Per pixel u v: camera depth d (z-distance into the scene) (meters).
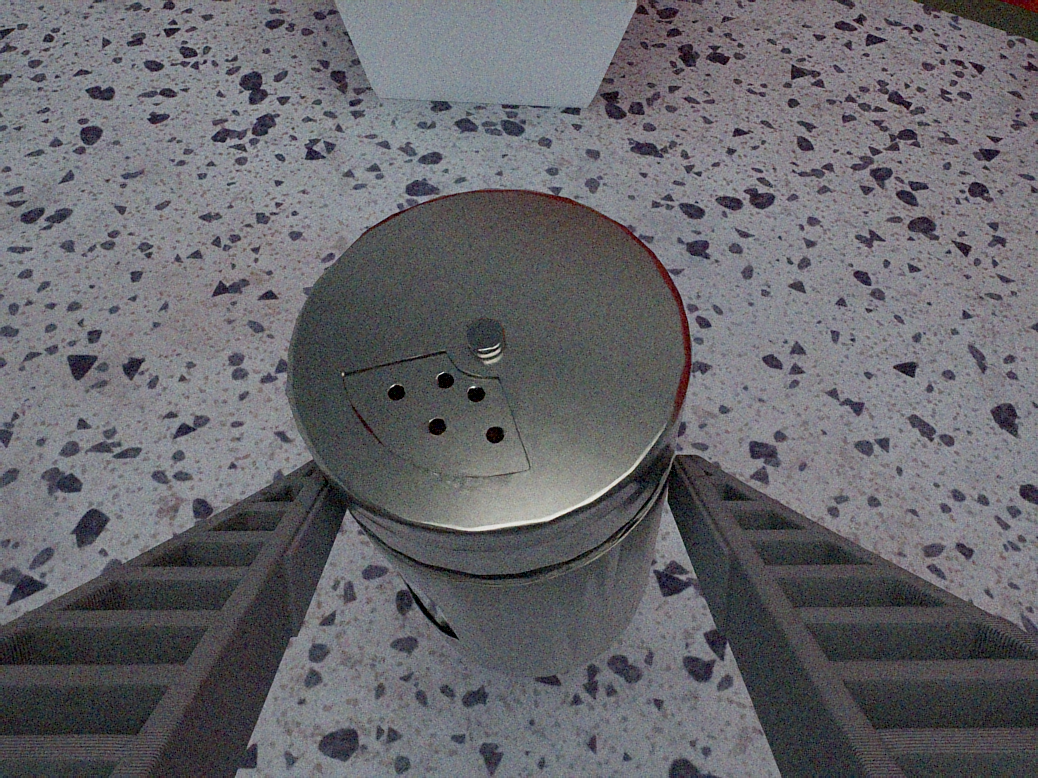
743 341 0.333
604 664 0.259
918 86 0.435
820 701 0.079
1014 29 0.663
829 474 0.301
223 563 0.112
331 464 0.122
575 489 0.117
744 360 0.328
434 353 0.130
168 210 0.355
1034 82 0.443
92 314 0.322
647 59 0.435
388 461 0.121
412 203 0.366
